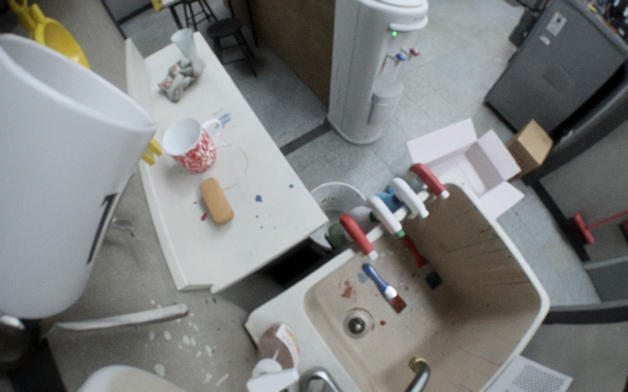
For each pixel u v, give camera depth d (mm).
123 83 420
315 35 1221
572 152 932
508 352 321
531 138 1137
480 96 1766
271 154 459
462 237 550
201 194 420
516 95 1388
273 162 451
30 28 63
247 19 2046
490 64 2010
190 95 542
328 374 310
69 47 112
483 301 555
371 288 702
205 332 251
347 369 350
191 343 209
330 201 1211
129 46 521
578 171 960
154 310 158
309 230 391
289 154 1485
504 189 1149
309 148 1505
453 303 664
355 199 1057
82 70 75
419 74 1857
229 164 449
